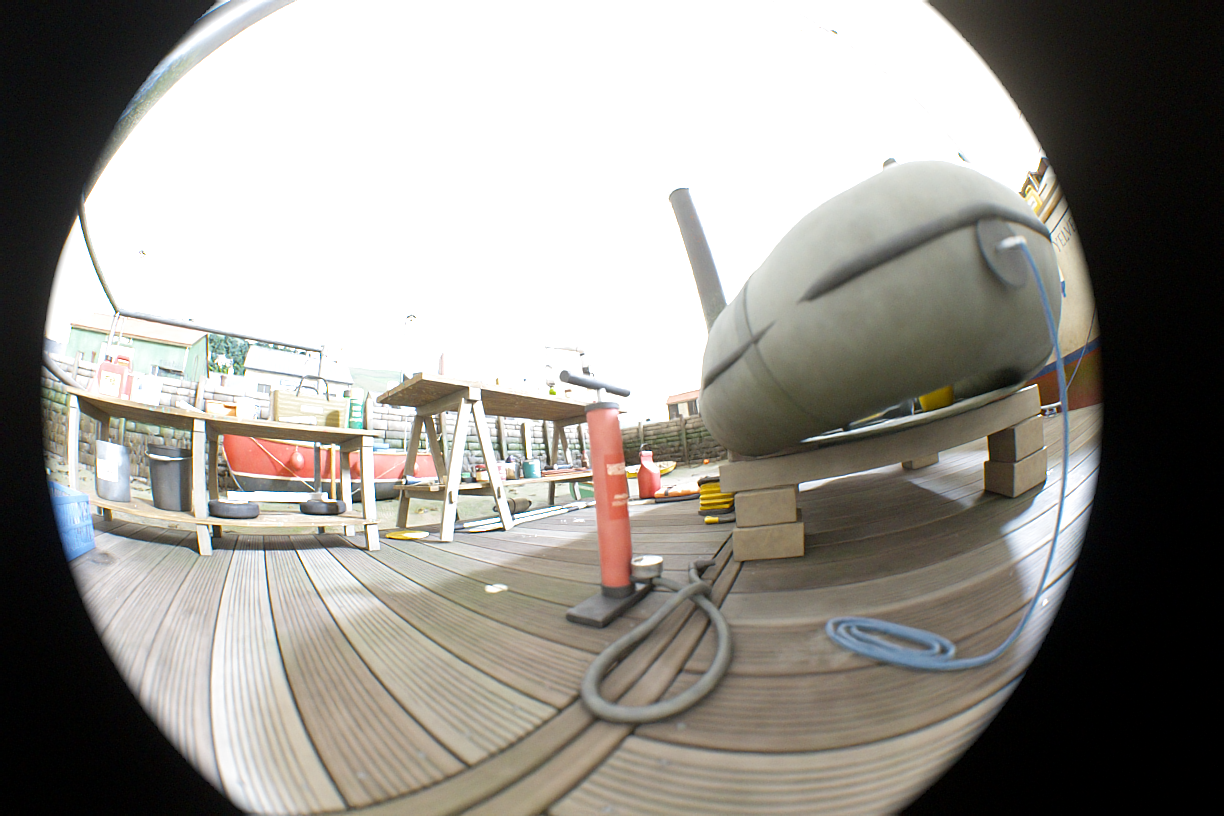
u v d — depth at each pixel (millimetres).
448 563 1028
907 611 238
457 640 477
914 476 960
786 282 395
